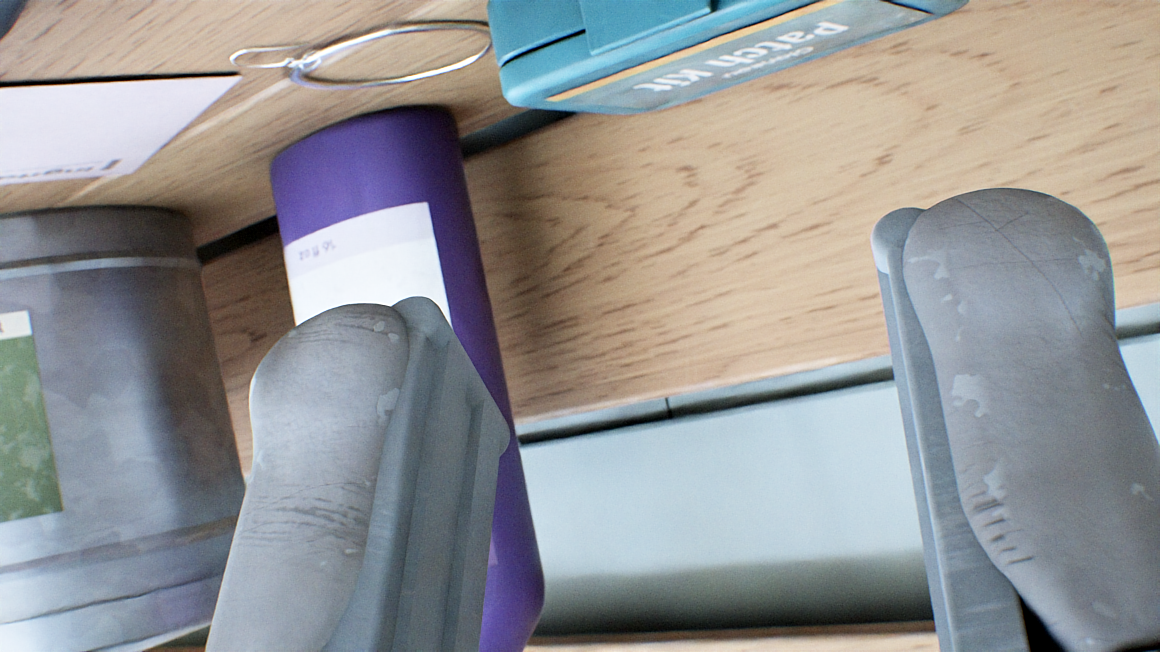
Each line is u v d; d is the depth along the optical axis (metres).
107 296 0.506
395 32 0.362
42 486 0.483
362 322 0.094
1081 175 0.383
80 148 0.413
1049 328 0.079
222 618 0.084
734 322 0.470
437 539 0.089
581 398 0.521
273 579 0.084
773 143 0.452
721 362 0.475
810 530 0.507
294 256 0.478
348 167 0.452
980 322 0.080
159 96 0.377
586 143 0.508
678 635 0.511
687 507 0.544
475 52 0.405
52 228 0.498
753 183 0.459
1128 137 0.373
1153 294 0.373
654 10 0.305
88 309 0.500
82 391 0.494
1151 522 0.071
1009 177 0.398
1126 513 0.071
